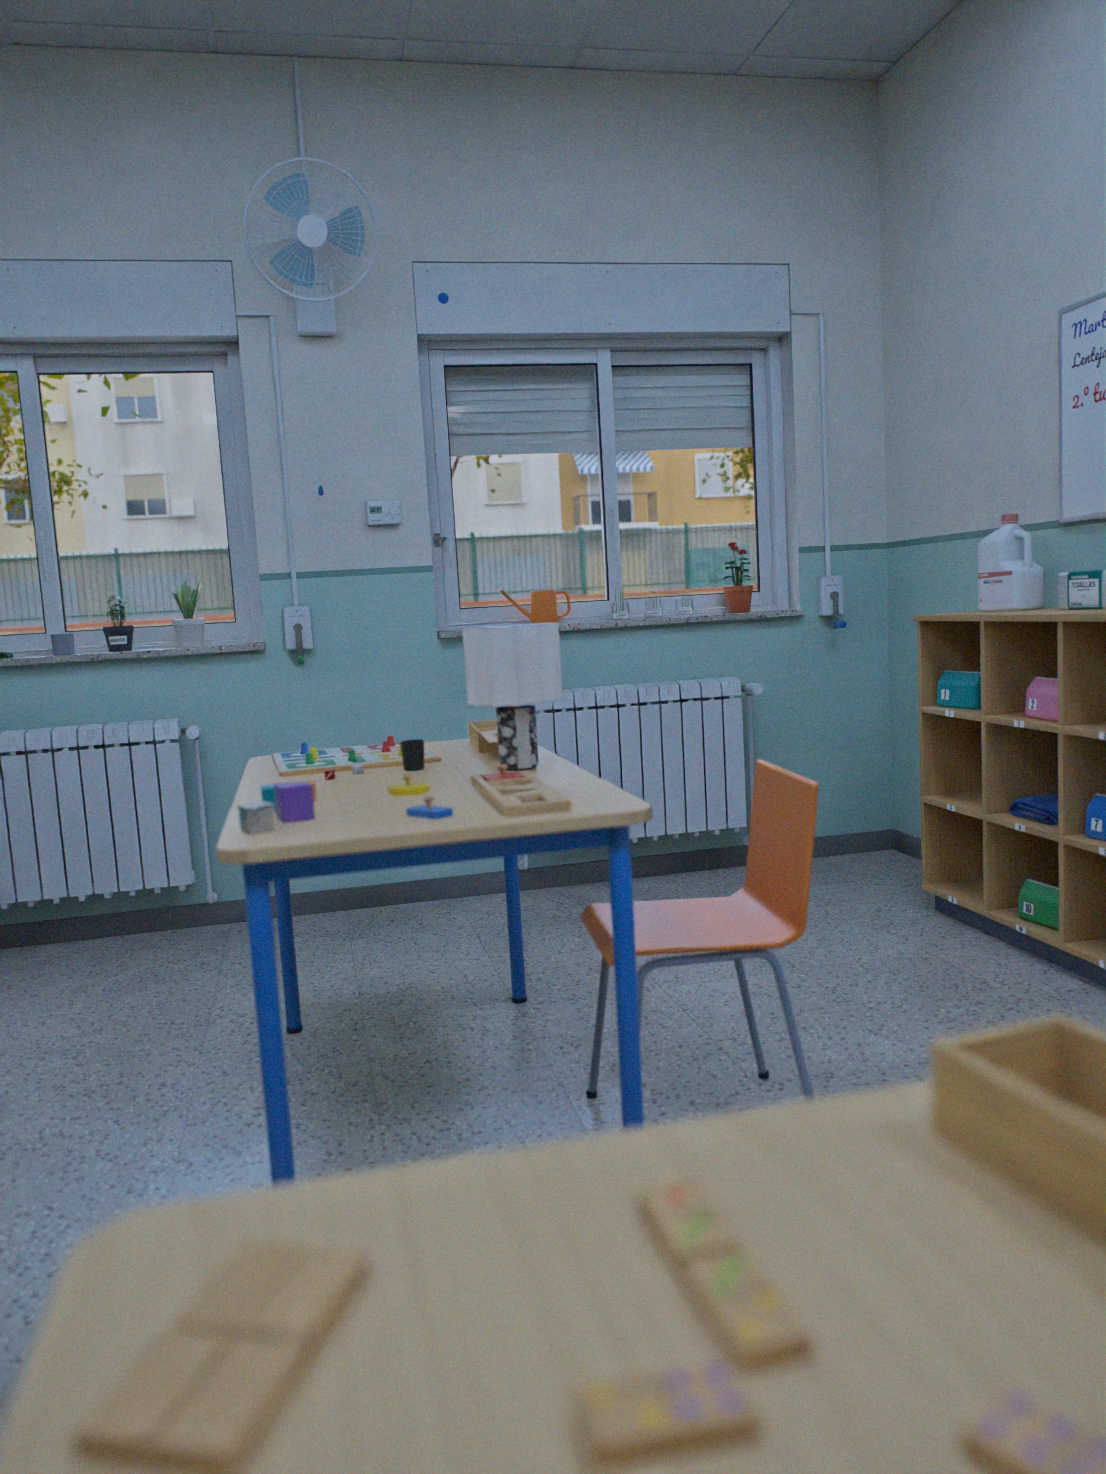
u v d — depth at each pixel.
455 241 3.884
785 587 4.376
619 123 3.962
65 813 3.683
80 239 3.633
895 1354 0.496
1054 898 3.050
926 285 3.939
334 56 3.729
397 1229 0.620
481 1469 0.444
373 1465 0.449
